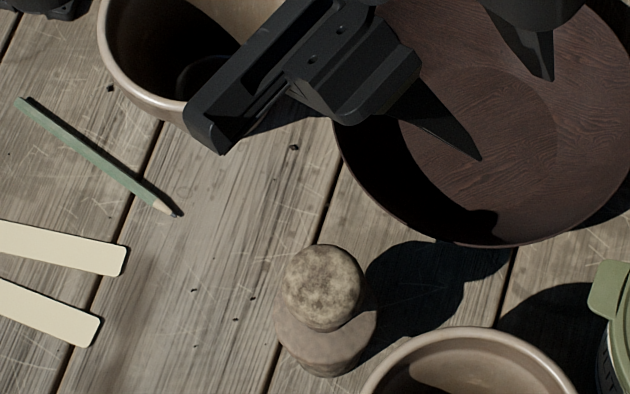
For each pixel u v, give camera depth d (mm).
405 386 593
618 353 571
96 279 696
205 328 682
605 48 695
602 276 586
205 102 341
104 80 745
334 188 729
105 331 683
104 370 672
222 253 699
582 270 688
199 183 717
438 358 590
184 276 694
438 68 736
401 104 365
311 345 605
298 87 347
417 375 593
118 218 709
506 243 645
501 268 690
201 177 718
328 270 563
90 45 755
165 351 677
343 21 341
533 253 693
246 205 710
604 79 698
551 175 707
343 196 711
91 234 705
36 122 735
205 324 682
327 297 558
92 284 694
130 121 733
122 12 667
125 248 702
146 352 677
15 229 705
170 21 705
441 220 684
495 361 589
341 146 667
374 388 563
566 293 683
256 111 349
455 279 689
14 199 715
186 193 714
